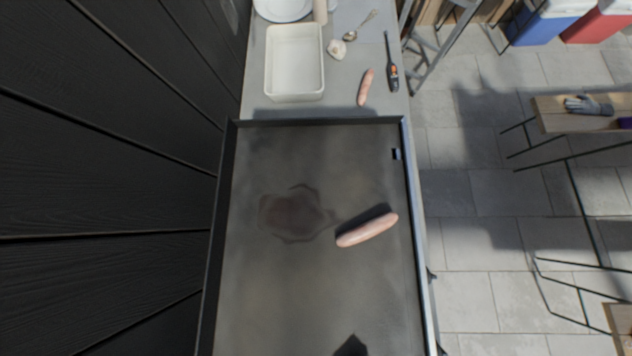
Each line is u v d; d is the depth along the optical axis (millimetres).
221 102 511
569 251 1292
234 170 407
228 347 328
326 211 379
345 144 413
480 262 1296
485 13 1711
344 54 624
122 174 264
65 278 206
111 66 253
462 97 1610
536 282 1254
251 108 615
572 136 1491
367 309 335
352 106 603
